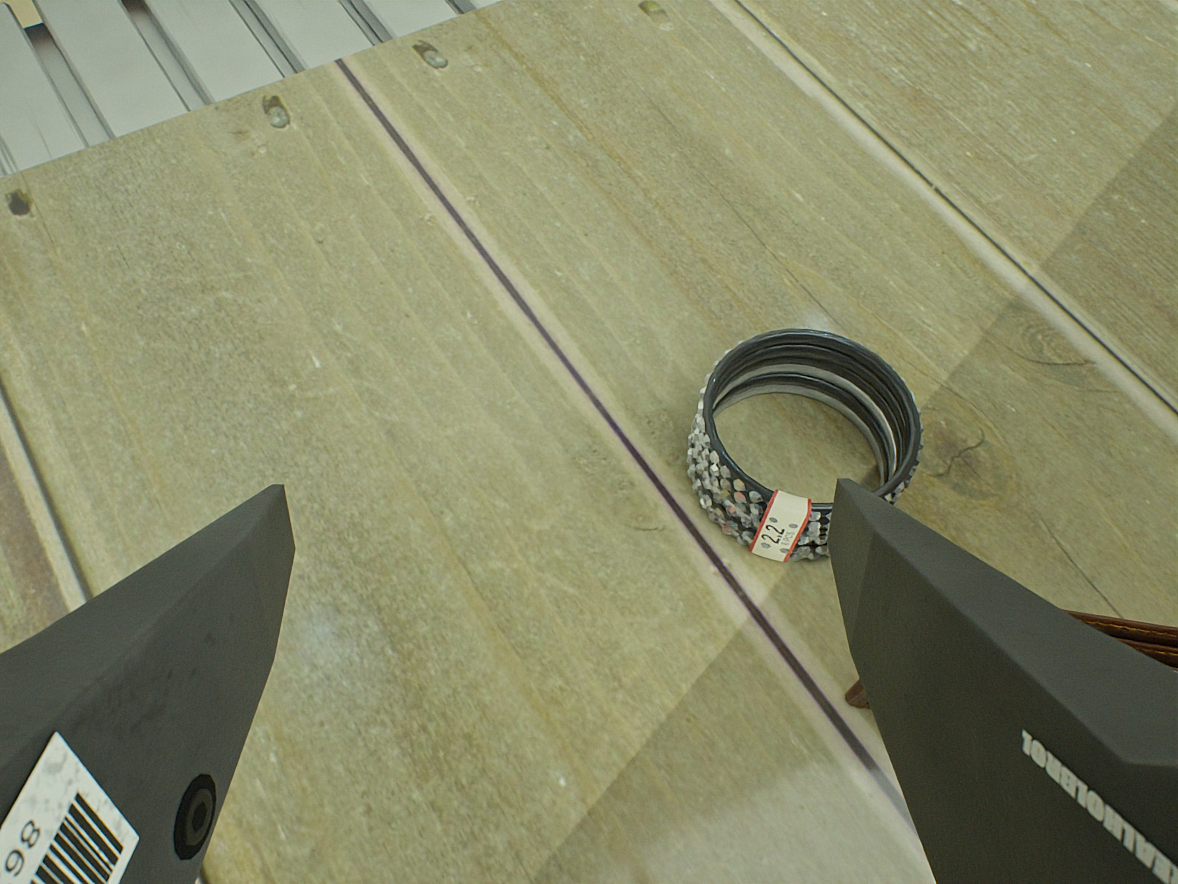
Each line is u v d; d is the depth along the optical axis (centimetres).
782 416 30.7
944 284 33.6
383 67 37.9
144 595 9.7
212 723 10.4
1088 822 7.8
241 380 30.6
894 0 41.1
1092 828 7.8
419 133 36.2
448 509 28.6
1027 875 8.7
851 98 38.1
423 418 30.1
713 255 33.9
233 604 10.7
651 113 37.2
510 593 27.4
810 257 34.0
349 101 36.9
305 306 32.1
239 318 31.7
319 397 30.4
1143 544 29.0
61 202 33.9
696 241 34.1
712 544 28.4
